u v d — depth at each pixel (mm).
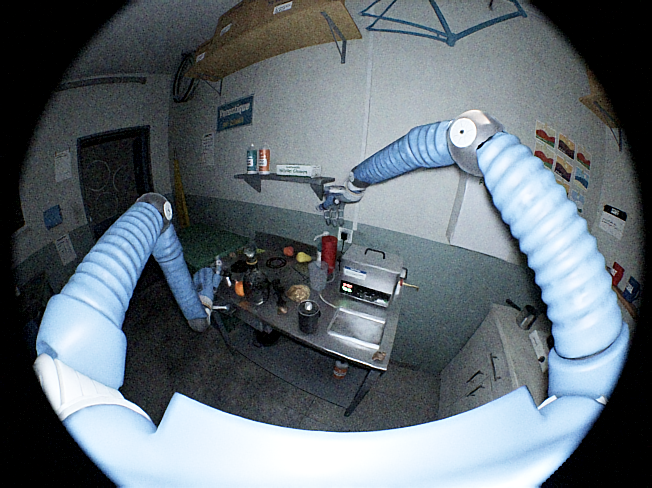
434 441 74
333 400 954
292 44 642
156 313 1489
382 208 939
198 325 507
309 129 915
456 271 884
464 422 81
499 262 749
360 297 860
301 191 1094
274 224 1284
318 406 1034
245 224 1416
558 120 294
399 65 585
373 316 759
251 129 1053
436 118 643
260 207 1279
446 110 605
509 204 151
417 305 1068
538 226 116
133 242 198
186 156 1461
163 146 1517
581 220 70
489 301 842
